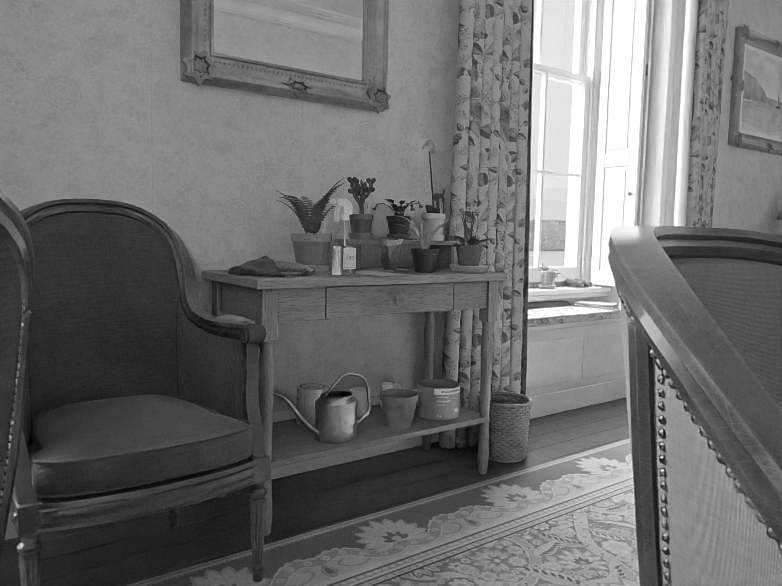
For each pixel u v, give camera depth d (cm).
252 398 168.8
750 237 88.5
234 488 155.7
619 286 61.8
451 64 271.8
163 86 203.2
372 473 243.2
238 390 172.0
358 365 256.6
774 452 45.7
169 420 155.5
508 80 266.7
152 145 202.7
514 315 279.4
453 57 272.1
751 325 86.9
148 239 195.6
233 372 173.3
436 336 279.7
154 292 193.9
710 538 51.6
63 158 188.2
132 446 142.3
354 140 246.6
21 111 181.0
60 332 179.2
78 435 143.7
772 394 86.5
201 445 149.3
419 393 240.7
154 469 142.6
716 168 406.6
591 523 203.6
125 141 197.9
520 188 274.7
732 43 405.3
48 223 180.8
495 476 242.9
